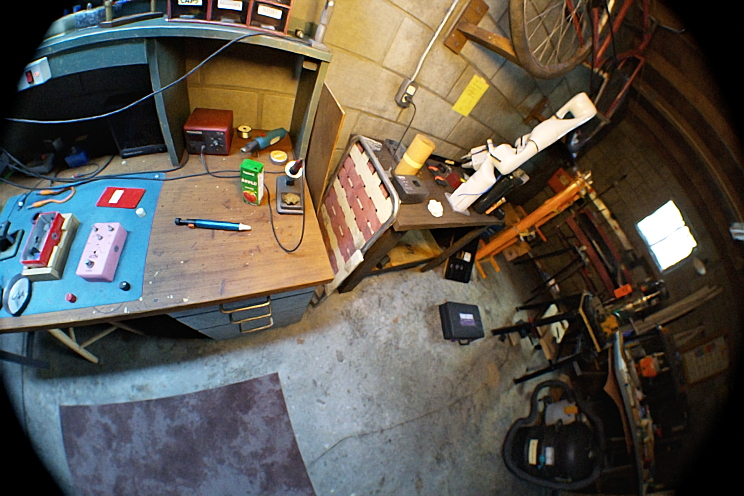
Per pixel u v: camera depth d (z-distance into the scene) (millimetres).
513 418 1284
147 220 331
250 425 704
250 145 524
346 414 909
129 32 136
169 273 314
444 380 1246
